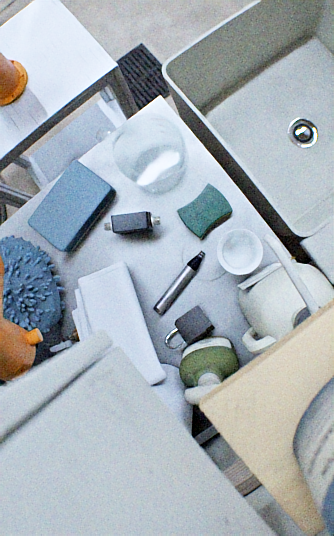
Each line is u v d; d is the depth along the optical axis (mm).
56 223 722
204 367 576
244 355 739
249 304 551
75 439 157
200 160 749
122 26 1685
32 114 866
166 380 663
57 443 144
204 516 204
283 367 298
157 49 1668
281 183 1077
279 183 1077
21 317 728
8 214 1729
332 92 1062
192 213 723
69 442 152
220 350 617
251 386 300
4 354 423
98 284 712
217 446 626
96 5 1698
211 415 303
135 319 659
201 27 1650
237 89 1089
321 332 295
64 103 858
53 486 124
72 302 772
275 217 838
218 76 1003
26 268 728
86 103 1697
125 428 205
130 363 286
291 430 297
